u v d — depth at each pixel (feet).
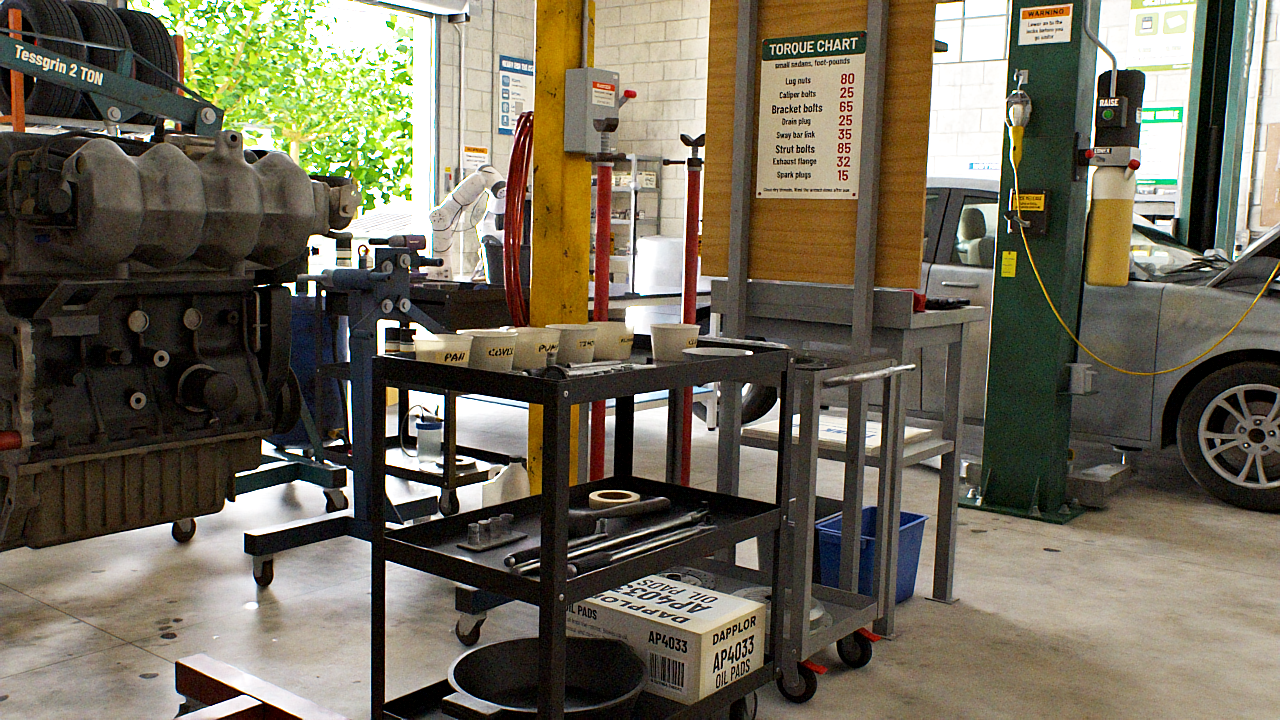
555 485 6.218
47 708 8.492
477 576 6.659
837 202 10.275
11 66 11.691
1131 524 14.900
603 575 6.634
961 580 12.281
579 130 13.025
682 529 8.037
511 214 13.596
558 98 13.201
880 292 10.163
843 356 9.818
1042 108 14.807
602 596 8.415
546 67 13.277
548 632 6.332
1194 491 16.967
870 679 9.497
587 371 7.150
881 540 9.633
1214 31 22.939
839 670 9.672
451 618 10.655
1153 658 10.161
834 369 8.700
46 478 5.893
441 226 19.281
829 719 8.699
